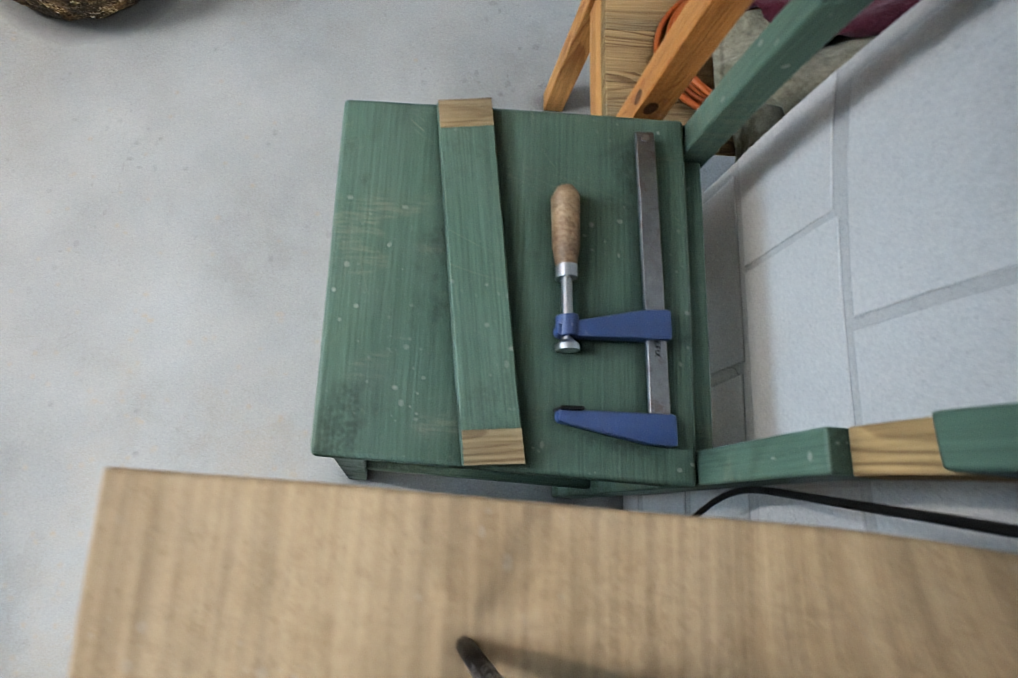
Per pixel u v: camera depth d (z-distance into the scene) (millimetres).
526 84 1170
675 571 230
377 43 1197
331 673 225
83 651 228
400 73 1181
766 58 507
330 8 1217
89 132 1167
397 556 233
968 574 229
